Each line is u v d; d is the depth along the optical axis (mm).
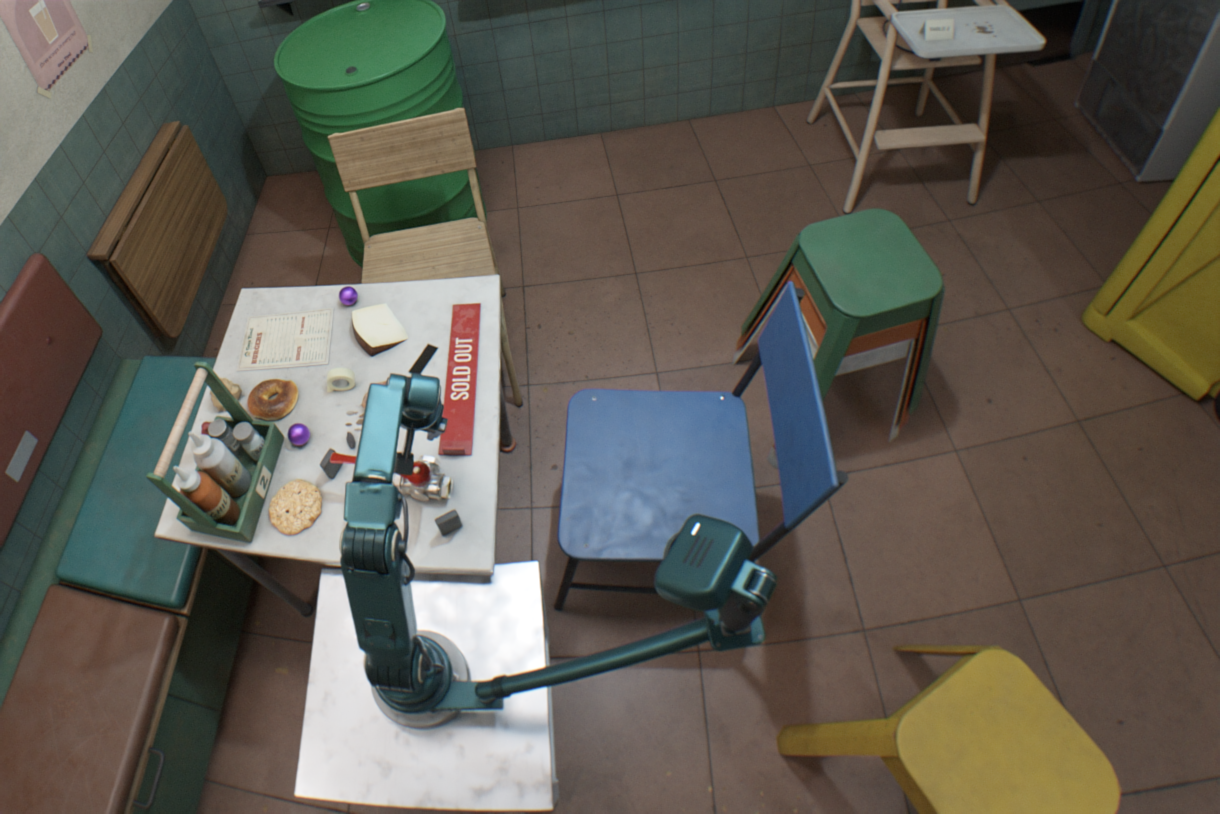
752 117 2417
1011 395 1161
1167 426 879
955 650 665
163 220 2058
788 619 1033
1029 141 1726
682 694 998
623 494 1089
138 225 1920
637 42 2390
